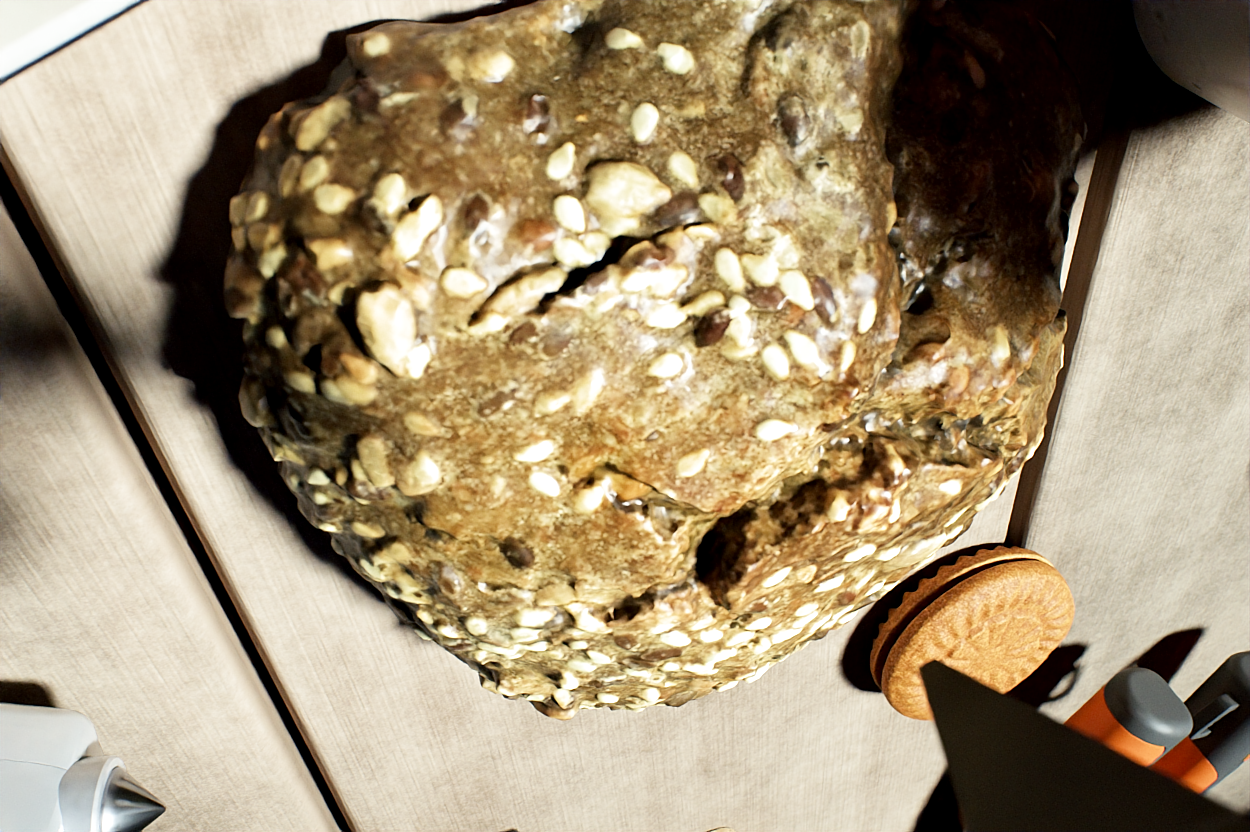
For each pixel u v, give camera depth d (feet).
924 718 0.794
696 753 0.792
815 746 0.850
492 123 0.372
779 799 0.885
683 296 0.386
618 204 0.377
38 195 0.387
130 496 0.483
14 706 0.495
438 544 0.424
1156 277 0.638
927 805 1.000
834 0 0.387
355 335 0.375
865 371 0.406
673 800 0.823
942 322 0.424
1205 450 0.781
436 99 0.368
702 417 0.400
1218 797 1.285
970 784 0.201
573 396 0.390
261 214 0.374
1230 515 0.856
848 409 0.406
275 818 0.660
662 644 0.468
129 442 0.486
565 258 0.377
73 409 0.444
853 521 0.423
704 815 0.856
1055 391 0.688
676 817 0.841
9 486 0.453
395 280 0.364
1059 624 0.770
